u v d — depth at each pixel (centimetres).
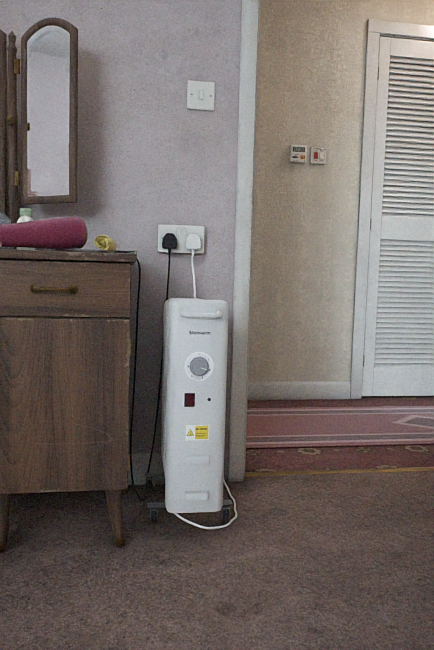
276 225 302.8
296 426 253.1
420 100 311.1
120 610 112.5
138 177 172.4
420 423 264.4
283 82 296.4
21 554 133.6
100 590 119.4
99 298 128.9
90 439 131.5
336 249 309.4
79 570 127.1
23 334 127.0
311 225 305.9
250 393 307.4
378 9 301.0
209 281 178.8
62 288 124.1
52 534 144.2
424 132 314.1
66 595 117.2
